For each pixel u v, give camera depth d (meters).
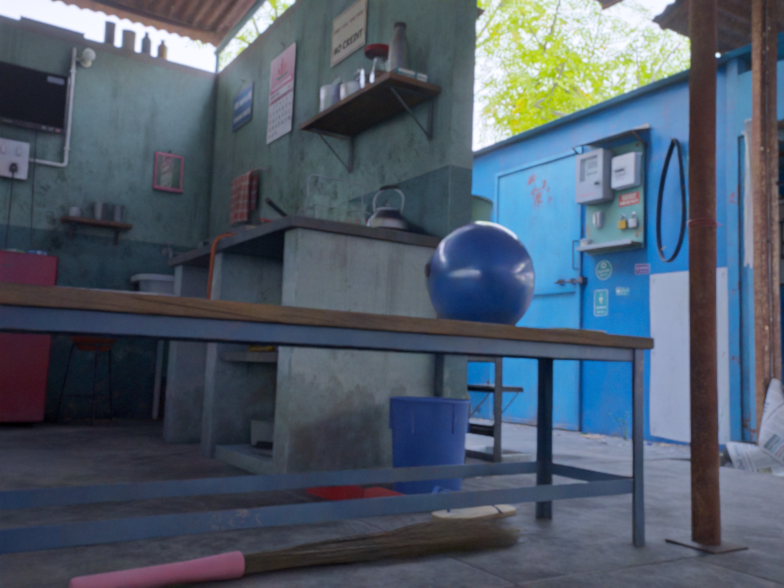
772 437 3.087
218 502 1.840
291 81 3.611
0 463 2.380
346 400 2.201
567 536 1.615
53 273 3.518
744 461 3.112
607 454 3.308
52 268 3.518
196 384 3.123
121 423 3.907
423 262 2.395
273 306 1.124
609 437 4.213
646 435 4.060
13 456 2.547
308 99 3.444
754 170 3.399
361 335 1.218
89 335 1.255
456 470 1.666
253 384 2.737
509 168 5.236
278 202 3.639
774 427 3.110
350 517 1.184
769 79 3.452
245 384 2.719
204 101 4.585
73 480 2.098
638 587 1.255
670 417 3.938
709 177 1.654
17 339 3.417
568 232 4.681
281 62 3.742
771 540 1.682
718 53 3.973
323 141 3.267
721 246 3.782
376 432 2.251
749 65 3.847
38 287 0.947
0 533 0.915
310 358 2.144
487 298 1.403
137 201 4.316
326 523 1.643
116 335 1.279
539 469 1.807
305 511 1.141
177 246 4.427
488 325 1.360
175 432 3.061
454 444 2.030
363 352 2.245
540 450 1.819
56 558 1.298
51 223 4.055
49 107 4.020
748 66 3.842
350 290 2.235
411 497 1.251
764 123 3.405
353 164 3.009
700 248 1.640
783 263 5.544
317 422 2.142
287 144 3.608
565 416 4.561
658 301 4.067
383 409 2.271
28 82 3.973
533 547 1.500
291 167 3.541
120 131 4.292
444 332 1.302
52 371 4.007
